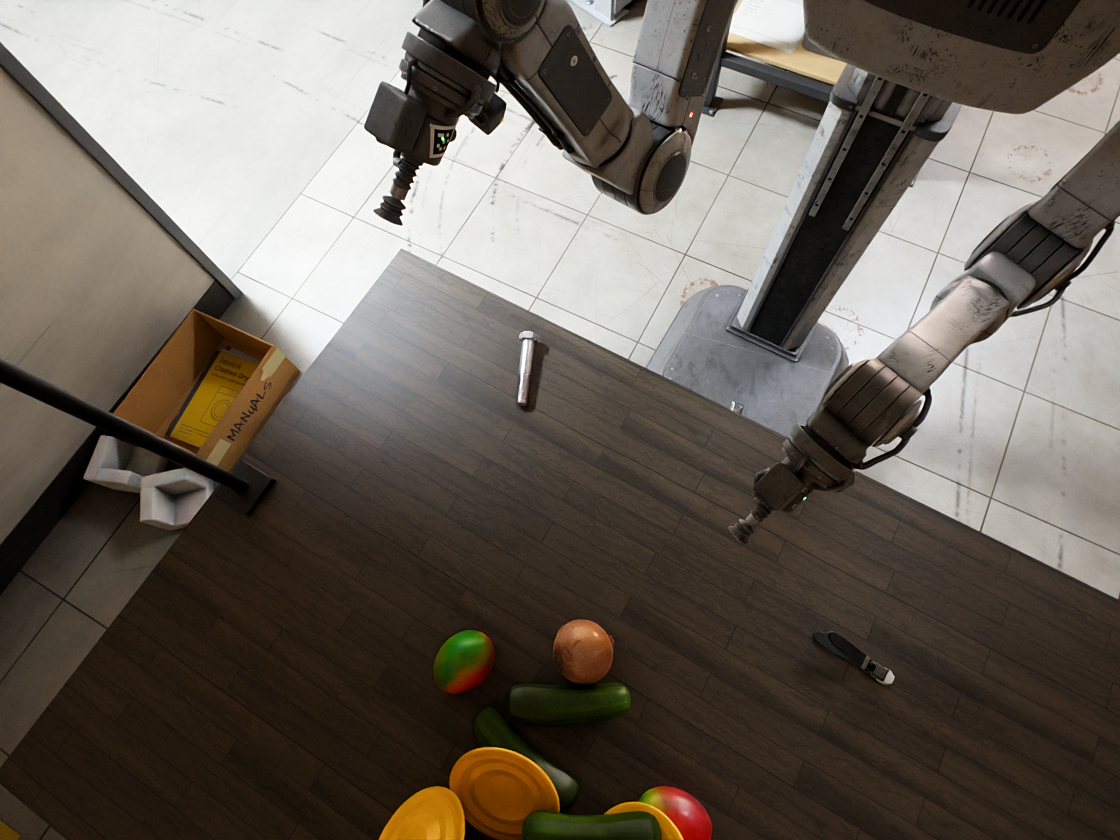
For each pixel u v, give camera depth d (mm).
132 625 818
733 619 789
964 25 531
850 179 955
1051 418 1637
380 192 1985
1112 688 744
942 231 1847
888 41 574
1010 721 737
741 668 769
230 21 2280
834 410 576
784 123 2012
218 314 1837
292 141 2071
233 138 2086
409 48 426
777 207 1901
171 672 796
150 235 1539
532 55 466
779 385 1419
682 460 863
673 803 674
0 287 1289
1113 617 771
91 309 1485
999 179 1902
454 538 839
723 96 2061
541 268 1862
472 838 719
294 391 925
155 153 2078
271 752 759
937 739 734
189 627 814
